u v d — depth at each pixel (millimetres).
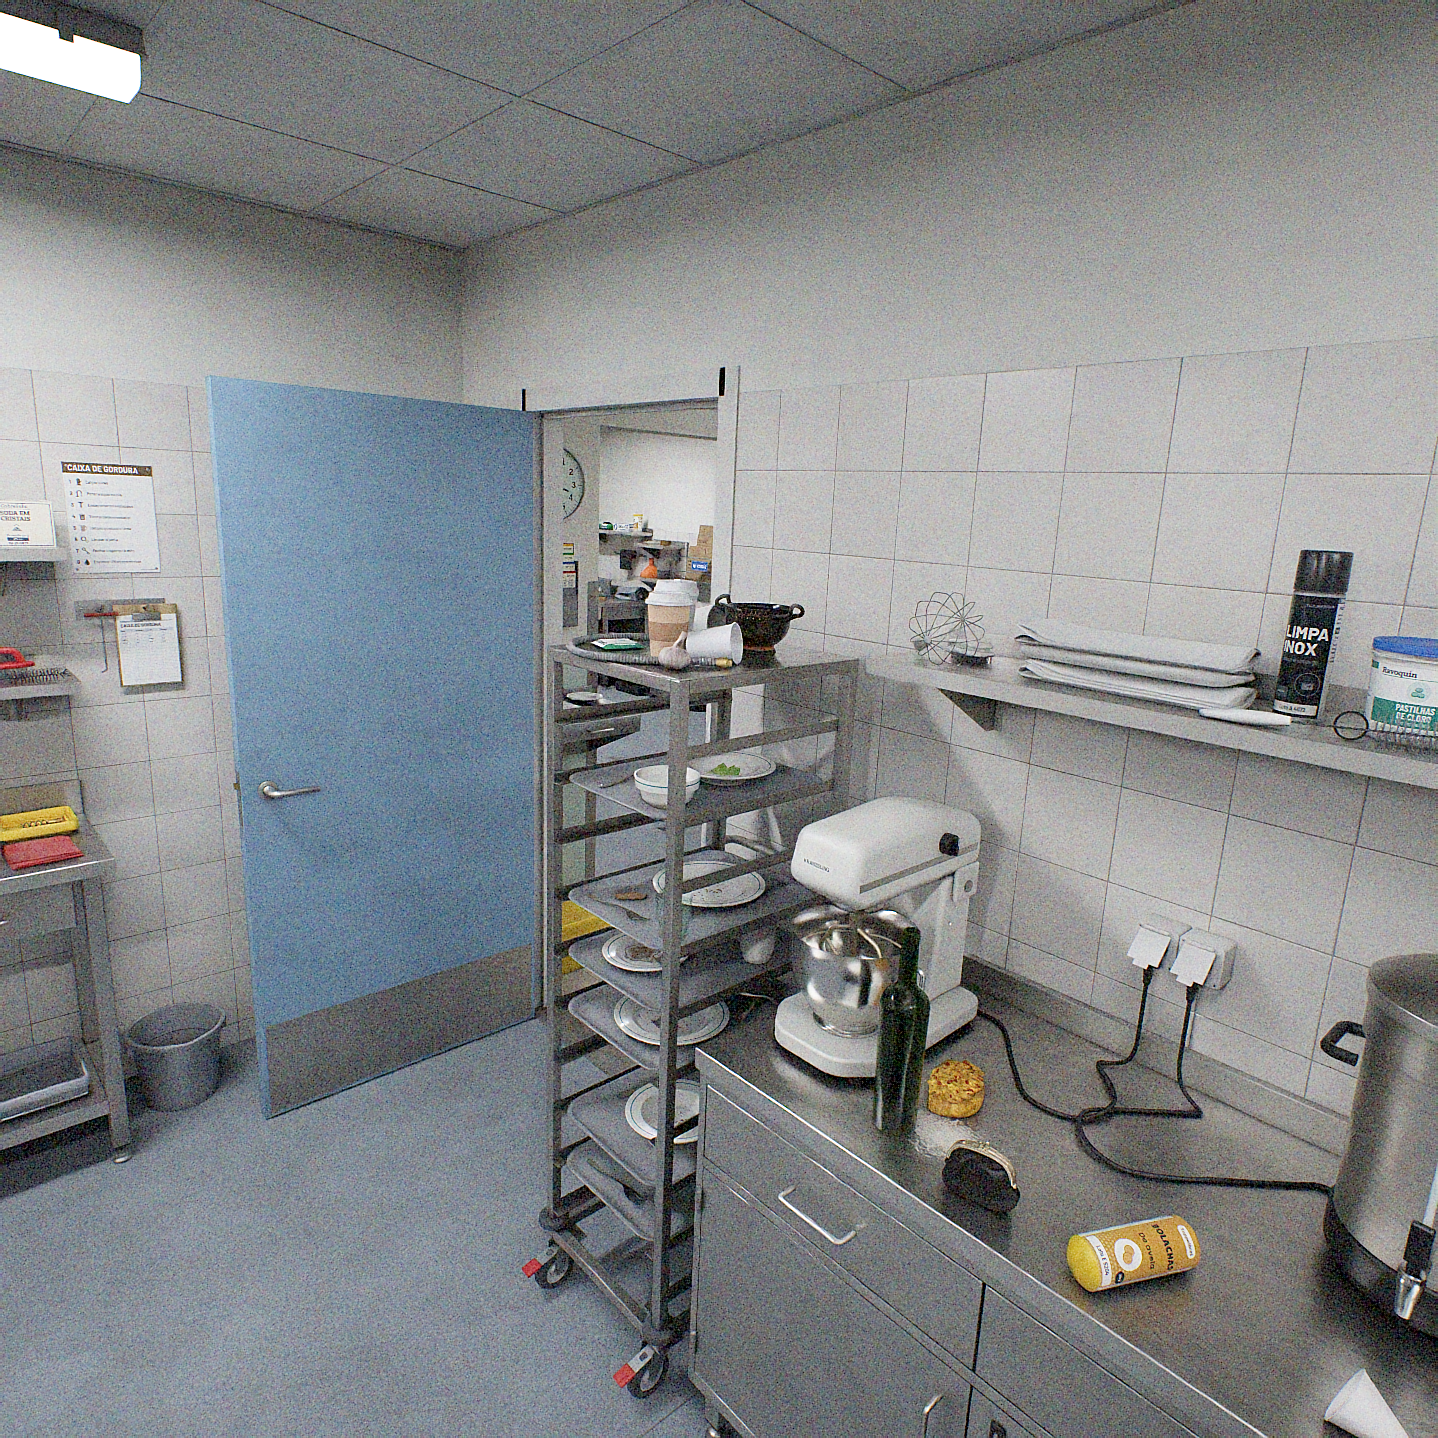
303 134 2129
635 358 2506
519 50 1680
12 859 2301
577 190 2433
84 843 2451
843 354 1992
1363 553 1347
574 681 3752
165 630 2721
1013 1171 1281
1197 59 1429
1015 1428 1254
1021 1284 1201
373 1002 2893
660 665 1728
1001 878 1859
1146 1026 1673
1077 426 1635
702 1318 1767
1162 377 1522
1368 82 1278
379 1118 2770
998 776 1836
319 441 2474
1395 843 1361
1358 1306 1165
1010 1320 1239
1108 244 1559
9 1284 2147
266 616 2469
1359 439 1335
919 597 1924
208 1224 2346
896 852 1555
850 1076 1564
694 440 8600
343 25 1618
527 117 1977
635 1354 2042
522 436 2868
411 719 2800
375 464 2584
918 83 1740
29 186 2348
